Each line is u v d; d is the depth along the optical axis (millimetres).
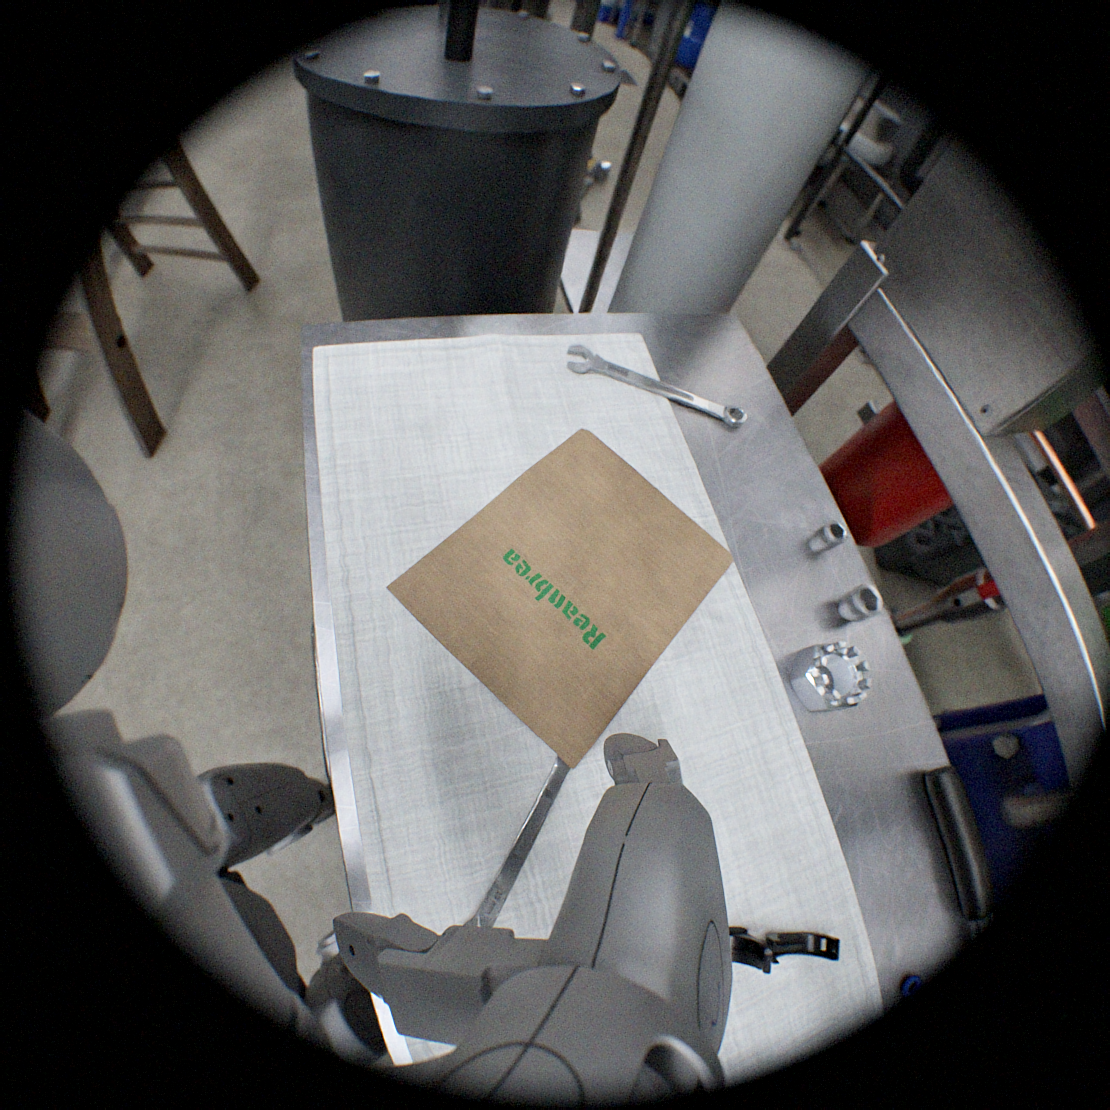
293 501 1255
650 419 432
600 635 335
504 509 360
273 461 1287
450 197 470
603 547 366
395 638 309
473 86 397
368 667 298
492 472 374
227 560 1155
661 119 2703
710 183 475
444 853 265
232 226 1621
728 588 377
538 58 457
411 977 123
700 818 152
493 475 373
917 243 383
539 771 295
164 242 1530
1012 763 476
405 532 340
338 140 434
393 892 251
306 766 1016
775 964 273
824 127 412
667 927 109
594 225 2040
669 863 124
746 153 437
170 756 64
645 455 414
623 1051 73
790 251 2325
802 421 1801
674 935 108
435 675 305
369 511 340
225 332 1424
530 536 355
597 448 403
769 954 238
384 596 318
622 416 426
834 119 408
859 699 328
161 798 58
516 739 300
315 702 1074
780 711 345
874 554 1612
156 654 1030
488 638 320
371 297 601
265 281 1540
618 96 2735
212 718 1008
